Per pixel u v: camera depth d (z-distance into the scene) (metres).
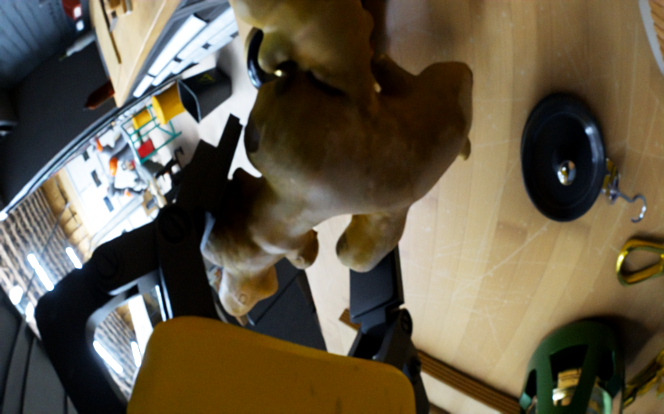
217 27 0.667
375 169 0.071
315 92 0.067
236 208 0.098
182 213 0.067
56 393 1.142
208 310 0.059
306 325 2.567
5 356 0.756
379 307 0.103
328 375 0.059
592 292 0.050
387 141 0.070
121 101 1.130
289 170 0.075
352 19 0.054
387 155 0.070
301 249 0.110
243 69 1.744
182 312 0.055
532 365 0.086
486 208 0.106
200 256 0.064
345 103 0.069
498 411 0.125
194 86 1.788
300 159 0.071
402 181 0.072
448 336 0.171
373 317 0.104
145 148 6.044
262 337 0.059
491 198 0.101
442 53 0.091
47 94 0.970
